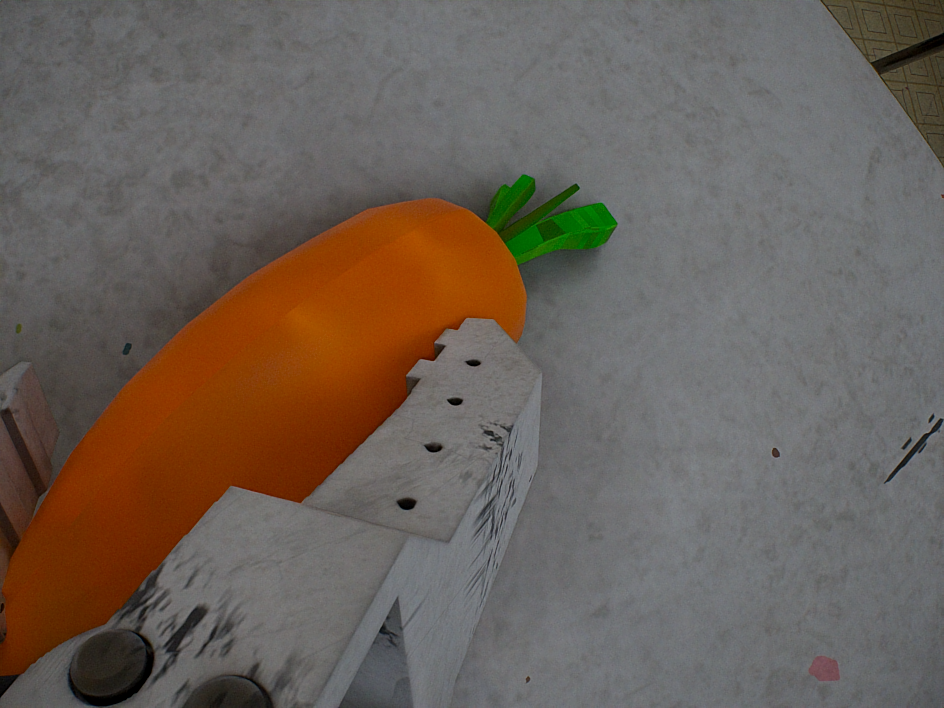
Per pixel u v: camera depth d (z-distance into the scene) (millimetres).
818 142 174
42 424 106
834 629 162
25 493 98
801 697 159
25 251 139
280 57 152
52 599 85
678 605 155
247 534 58
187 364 98
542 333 156
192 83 148
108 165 143
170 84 147
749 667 158
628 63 166
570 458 154
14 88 141
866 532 166
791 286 168
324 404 99
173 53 148
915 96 1064
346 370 101
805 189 172
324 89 153
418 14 158
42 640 85
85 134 143
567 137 161
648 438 158
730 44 172
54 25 144
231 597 52
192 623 50
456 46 159
